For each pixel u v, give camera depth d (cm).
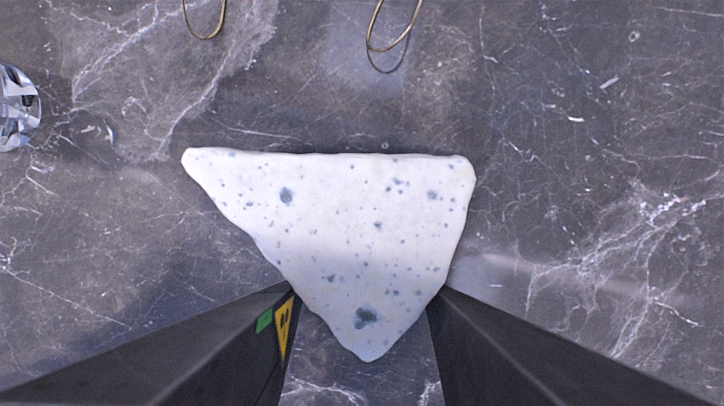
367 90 15.8
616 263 16.0
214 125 16.3
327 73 15.8
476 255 16.3
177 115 16.3
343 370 17.3
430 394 17.2
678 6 14.7
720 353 16.2
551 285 16.3
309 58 15.7
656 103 15.1
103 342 17.8
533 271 16.2
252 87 16.0
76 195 17.0
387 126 15.9
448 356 8.8
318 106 15.9
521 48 15.2
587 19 14.9
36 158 16.9
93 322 17.7
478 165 15.8
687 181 15.4
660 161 15.4
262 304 8.2
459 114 15.6
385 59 15.6
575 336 16.5
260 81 16.0
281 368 9.4
